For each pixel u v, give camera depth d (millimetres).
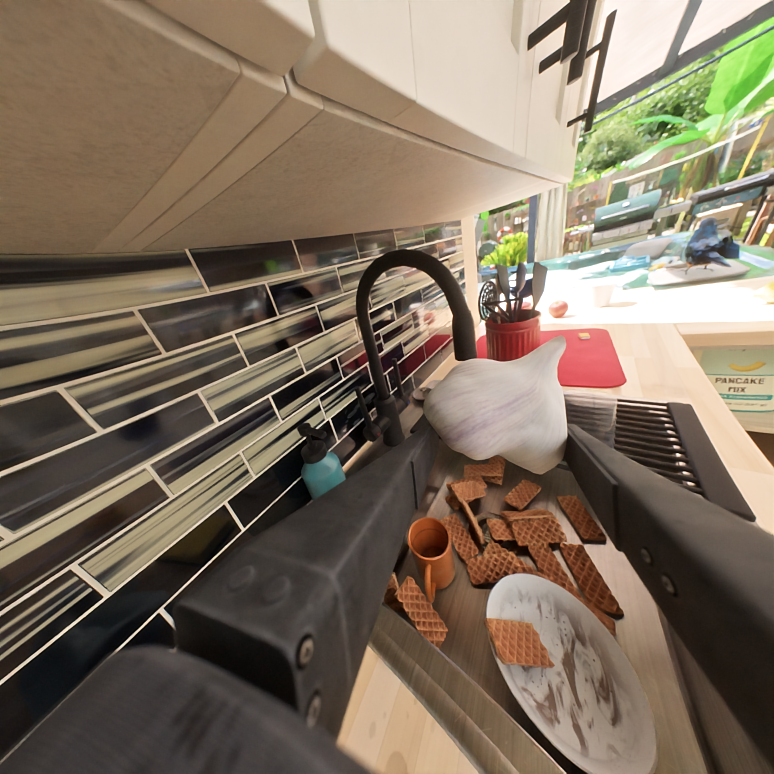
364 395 620
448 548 482
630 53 2249
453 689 274
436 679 281
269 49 89
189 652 52
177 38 80
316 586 50
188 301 334
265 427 426
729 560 52
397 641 309
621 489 74
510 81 246
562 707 383
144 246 283
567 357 795
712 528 59
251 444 411
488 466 718
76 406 274
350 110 129
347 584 55
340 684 52
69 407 271
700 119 18285
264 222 282
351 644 56
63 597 286
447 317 970
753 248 1606
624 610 451
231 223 258
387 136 156
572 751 338
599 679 390
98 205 169
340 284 535
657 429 524
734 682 51
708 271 1451
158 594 340
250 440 408
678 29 2118
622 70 2389
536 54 300
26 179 136
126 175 140
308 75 102
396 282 690
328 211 301
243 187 178
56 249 250
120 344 291
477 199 546
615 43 2109
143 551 324
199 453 355
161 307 315
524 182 504
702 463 414
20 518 261
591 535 537
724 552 54
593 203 8546
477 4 178
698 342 780
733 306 870
